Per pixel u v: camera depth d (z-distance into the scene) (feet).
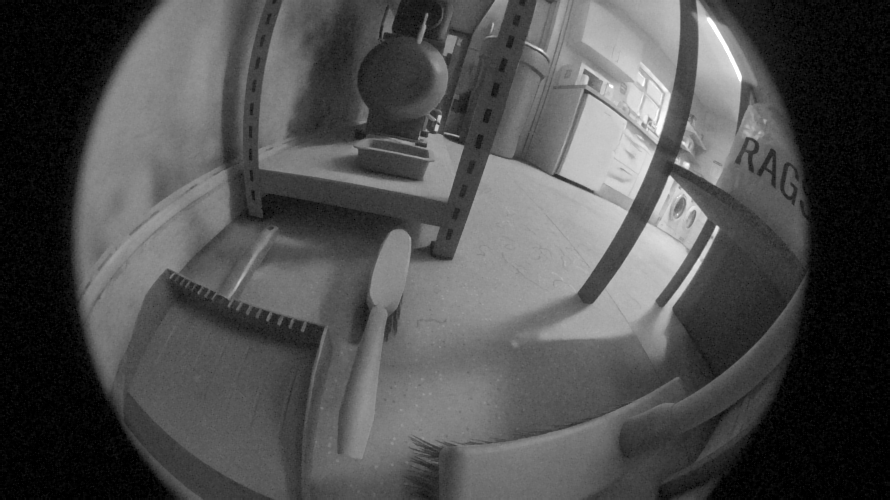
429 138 3.020
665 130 0.719
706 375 0.732
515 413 0.624
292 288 0.825
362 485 0.333
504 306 1.092
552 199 3.421
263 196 1.317
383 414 0.543
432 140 2.911
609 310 1.264
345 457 0.392
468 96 6.782
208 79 0.474
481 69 4.948
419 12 1.300
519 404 0.657
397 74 1.399
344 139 1.867
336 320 0.780
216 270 0.714
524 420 0.601
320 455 0.370
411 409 0.581
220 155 0.787
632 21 3.865
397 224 1.486
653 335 1.111
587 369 0.827
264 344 0.573
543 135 6.693
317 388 0.474
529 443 0.267
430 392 0.647
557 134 5.866
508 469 0.227
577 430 0.286
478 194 2.463
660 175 0.792
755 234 0.277
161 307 0.381
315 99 1.668
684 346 1.037
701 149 6.249
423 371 0.709
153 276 0.399
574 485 0.190
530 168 5.877
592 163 5.692
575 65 4.904
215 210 0.832
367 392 0.415
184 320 0.449
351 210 1.484
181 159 0.508
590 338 1.008
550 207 2.945
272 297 0.750
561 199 3.680
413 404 0.597
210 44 0.355
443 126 3.809
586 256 1.904
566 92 5.384
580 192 5.447
